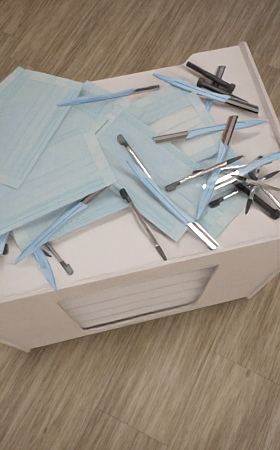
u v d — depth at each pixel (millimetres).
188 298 834
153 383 858
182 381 860
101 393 851
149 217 539
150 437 824
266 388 856
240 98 606
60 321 682
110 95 585
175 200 545
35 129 568
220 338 890
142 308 827
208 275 658
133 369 867
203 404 845
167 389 854
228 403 846
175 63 1136
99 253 539
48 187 532
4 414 837
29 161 548
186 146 574
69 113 579
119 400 847
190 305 855
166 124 587
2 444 818
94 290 551
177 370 867
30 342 794
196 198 548
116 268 533
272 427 832
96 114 573
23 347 821
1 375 862
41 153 552
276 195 569
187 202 546
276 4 1211
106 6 1204
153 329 895
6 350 878
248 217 558
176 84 604
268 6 1208
